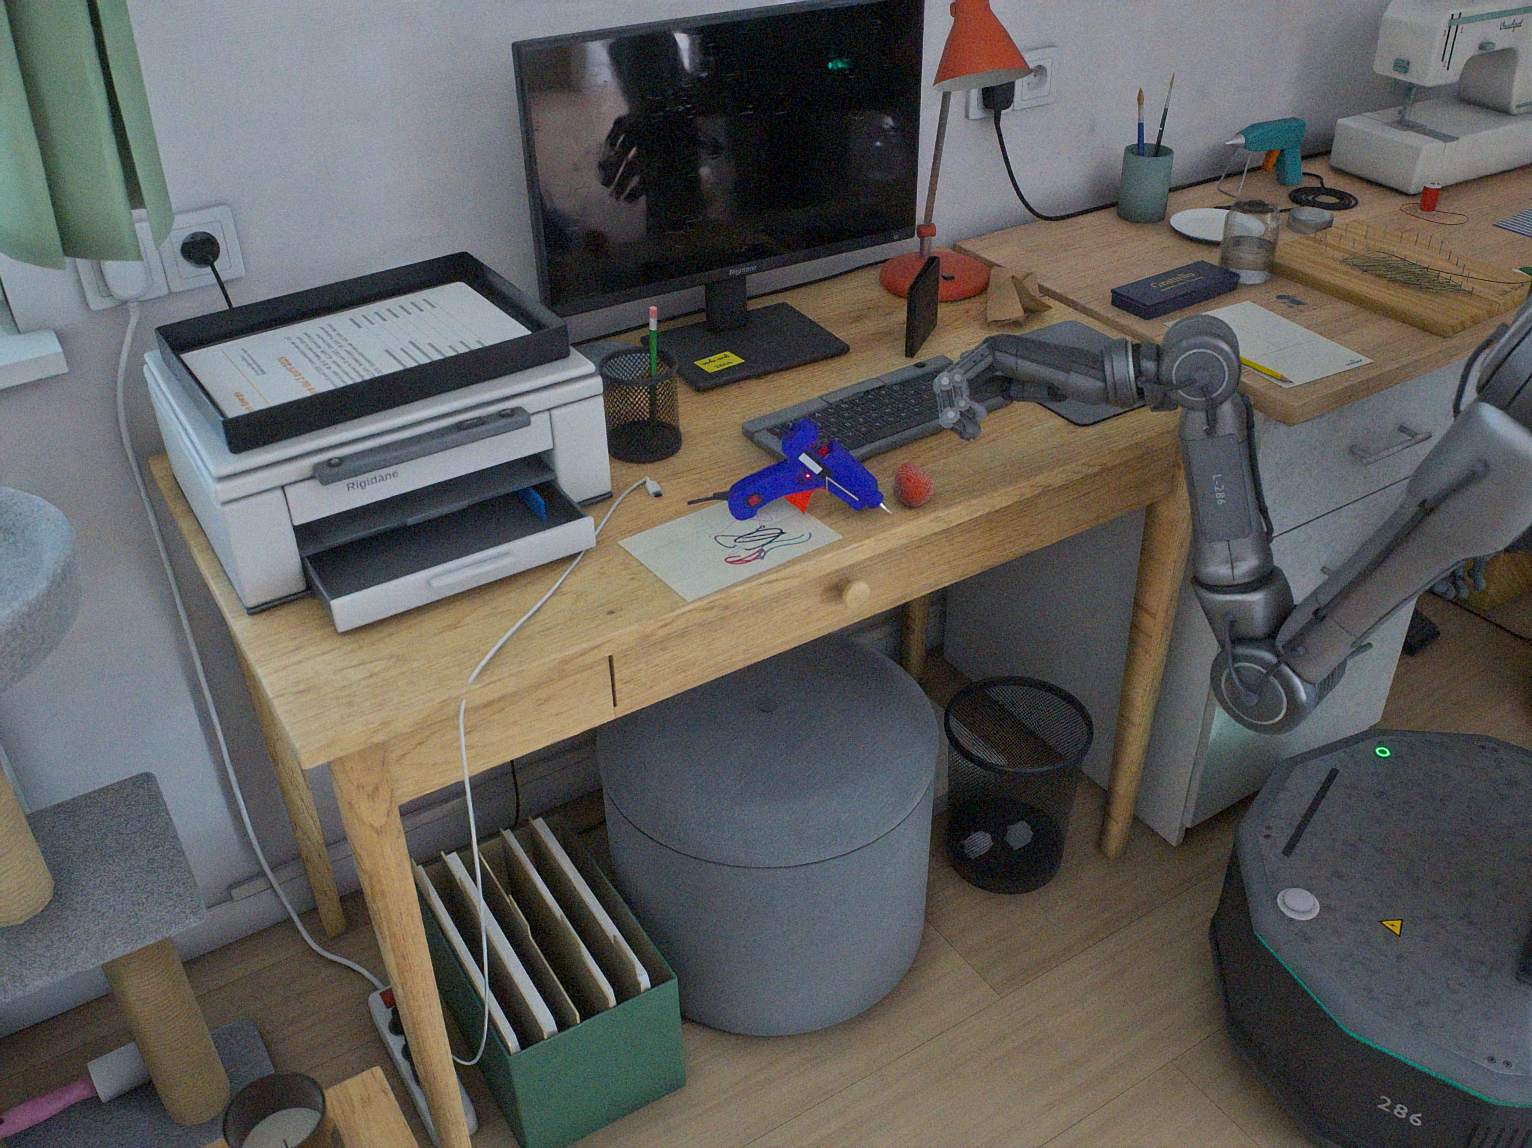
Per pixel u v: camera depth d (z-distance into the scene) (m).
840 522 1.354
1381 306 1.749
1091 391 1.274
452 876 1.694
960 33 1.573
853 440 1.460
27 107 1.070
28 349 1.340
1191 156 2.187
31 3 1.042
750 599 1.278
